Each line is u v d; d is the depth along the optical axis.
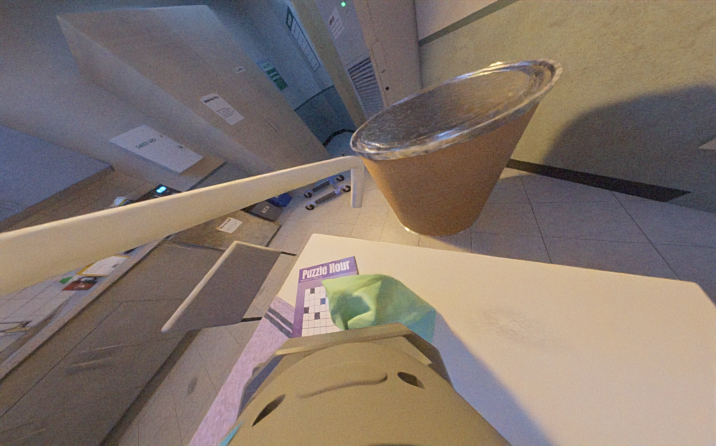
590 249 0.676
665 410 0.146
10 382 0.779
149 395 1.196
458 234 0.967
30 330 1.001
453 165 0.418
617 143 0.646
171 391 1.164
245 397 0.076
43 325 1.033
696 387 0.146
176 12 1.140
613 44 0.500
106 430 1.012
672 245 0.588
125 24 0.964
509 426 0.174
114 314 1.021
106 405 1.008
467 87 0.452
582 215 0.761
